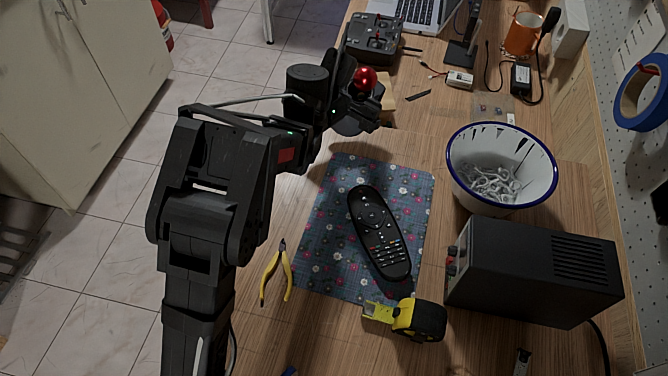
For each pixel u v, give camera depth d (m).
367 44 1.139
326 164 0.809
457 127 1.035
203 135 0.380
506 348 0.620
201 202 0.350
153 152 1.919
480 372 0.601
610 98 0.789
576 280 0.523
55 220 1.709
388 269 0.661
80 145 1.594
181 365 0.393
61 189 1.544
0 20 1.186
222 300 0.380
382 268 0.662
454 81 1.108
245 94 2.146
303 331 0.629
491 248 0.546
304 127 0.561
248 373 0.594
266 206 0.384
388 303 0.653
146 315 1.497
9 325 1.468
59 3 1.322
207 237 0.341
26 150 1.360
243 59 2.302
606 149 0.766
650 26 0.701
